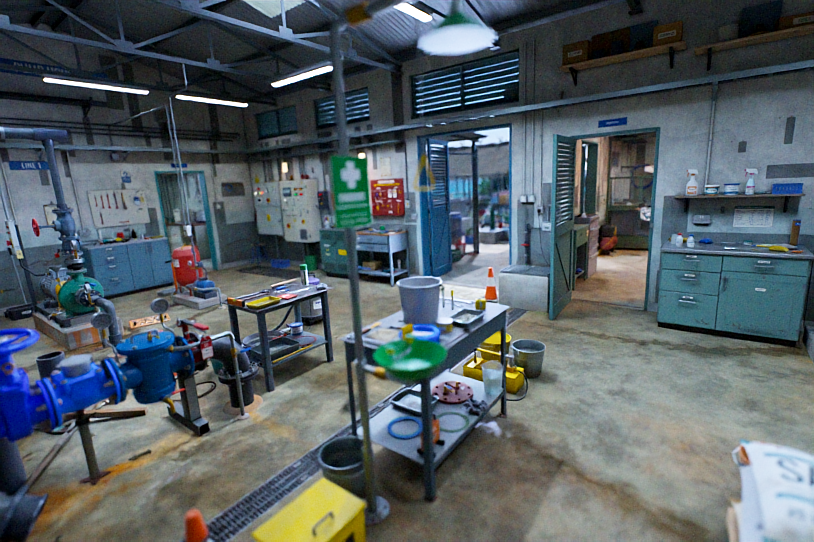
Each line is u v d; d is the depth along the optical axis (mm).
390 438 2329
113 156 6989
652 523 1916
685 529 1875
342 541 1701
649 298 4773
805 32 3540
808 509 1321
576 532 1889
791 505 1342
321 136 7536
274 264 8686
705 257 3884
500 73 5408
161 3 3547
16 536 1929
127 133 7168
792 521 1298
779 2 3654
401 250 6907
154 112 7481
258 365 3373
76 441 2807
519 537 1879
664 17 4189
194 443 2714
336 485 2081
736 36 3772
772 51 3763
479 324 2392
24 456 2671
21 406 2038
